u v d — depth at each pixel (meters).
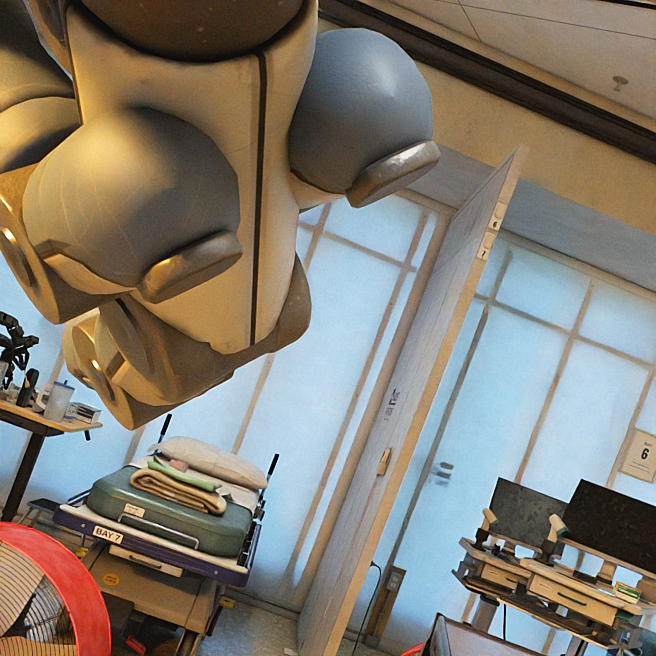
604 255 5.785
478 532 5.062
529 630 6.239
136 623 4.264
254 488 5.389
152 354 0.113
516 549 6.199
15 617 2.482
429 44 4.776
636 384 6.234
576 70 4.746
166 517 3.828
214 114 0.082
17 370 5.767
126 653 4.228
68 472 5.835
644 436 6.252
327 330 5.977
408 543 6.111
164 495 3.983
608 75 4.667
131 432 5.866
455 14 4.641
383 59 0.088
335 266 5.961
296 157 0.092
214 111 0.082
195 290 0.102
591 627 4.308
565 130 4.937
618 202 4.991
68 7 0.079
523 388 6.146
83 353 0.149
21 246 0.097
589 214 5.085
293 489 6.005
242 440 5.948
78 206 0.079
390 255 5.997
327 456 6.018
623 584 4.170
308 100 0.088
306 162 0.092
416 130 0.091
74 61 0.083
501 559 4.994
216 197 0.082
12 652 2.452
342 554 4.998
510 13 4.424
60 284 0.096
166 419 5.776
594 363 6.193
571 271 6.142
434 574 6.144
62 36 0.121
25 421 4.250
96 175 0.077
